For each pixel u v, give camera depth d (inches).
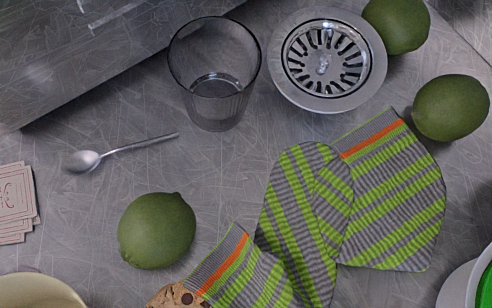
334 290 17.10
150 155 18.55
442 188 18.38
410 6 18.46
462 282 14.95
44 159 18.33
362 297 17.06
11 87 15.52
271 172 18.36
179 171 18.38
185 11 17.80
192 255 17.32
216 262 17.04
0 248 17.16
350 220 17.45
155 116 19.12
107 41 16.48
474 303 13.48
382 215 17.67
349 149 18.62
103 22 15.36
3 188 17.72
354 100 17.23
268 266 15.86
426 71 20.30
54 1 13.71
